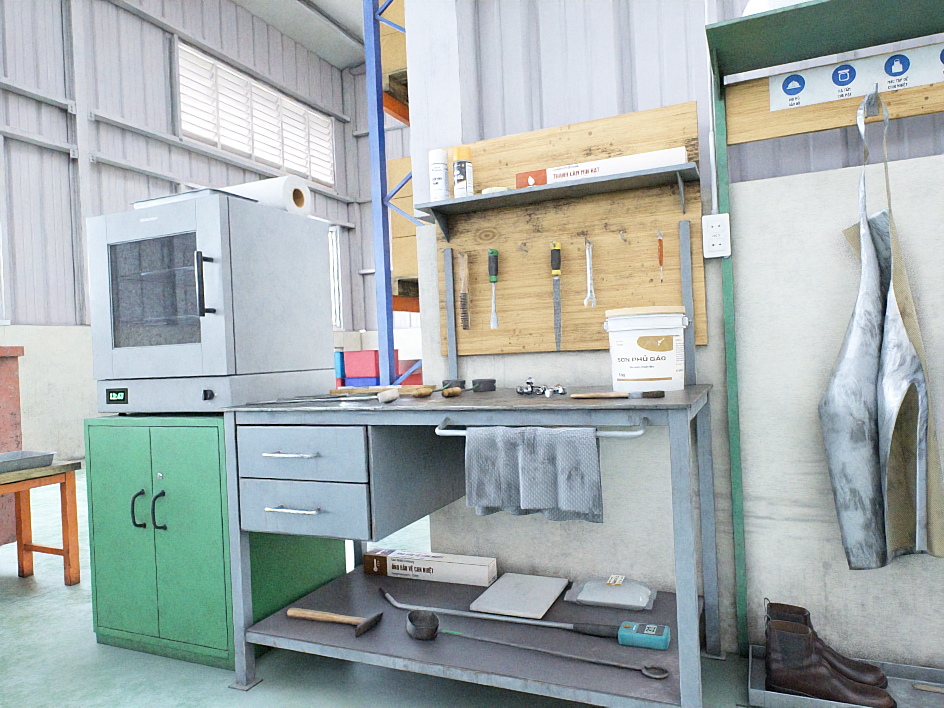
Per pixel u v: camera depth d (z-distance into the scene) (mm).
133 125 7754
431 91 2349
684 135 1987
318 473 1764
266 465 1837
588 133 2107
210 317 2053
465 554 2335
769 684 1704
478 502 1500
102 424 2215
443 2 2323
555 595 2008
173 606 2096
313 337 2426
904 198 1776
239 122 9496
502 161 2229
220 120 9127
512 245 2220
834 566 1862
